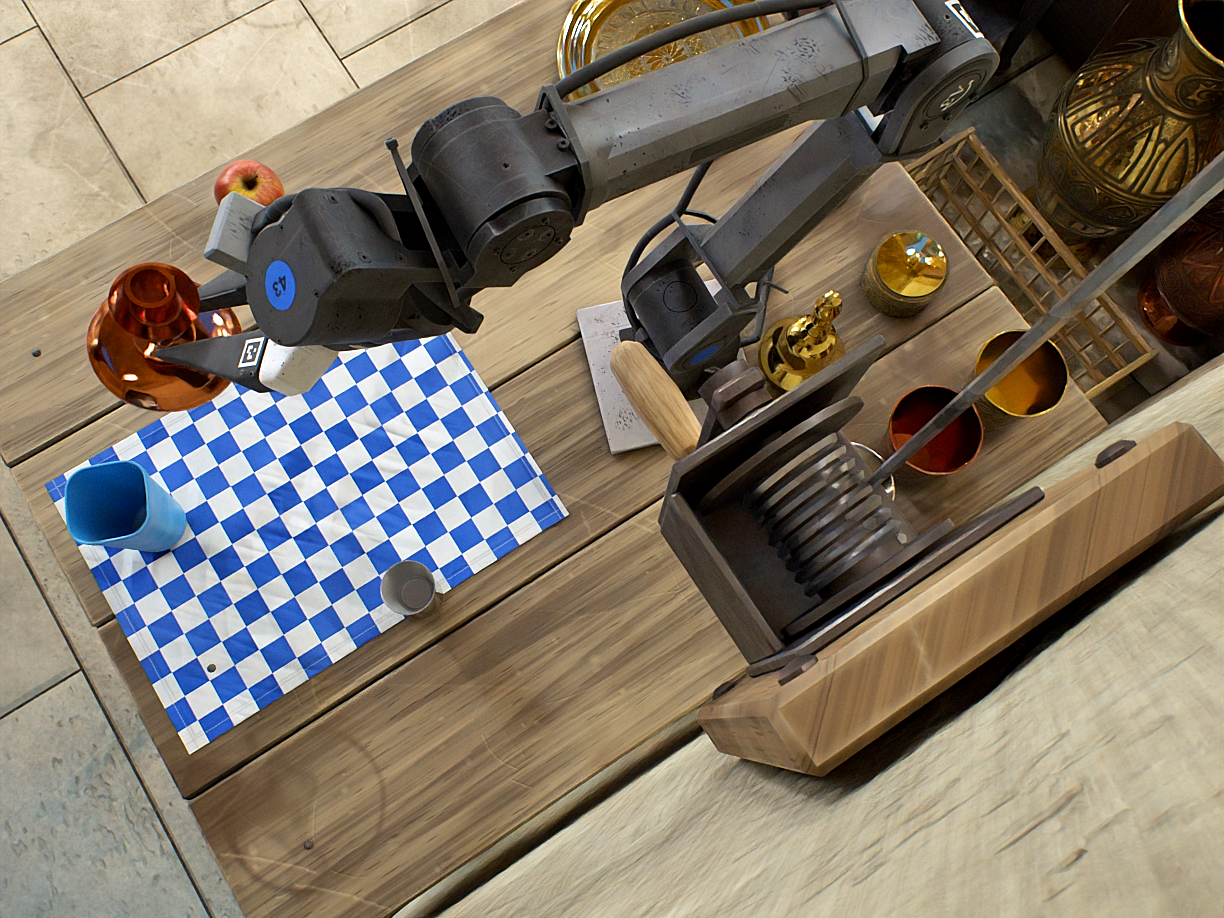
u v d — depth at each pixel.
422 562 0.912
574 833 0.762
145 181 1.945
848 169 0.685
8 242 1.911
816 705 0.330
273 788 0.864
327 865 0.850
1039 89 2.020
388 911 0.842
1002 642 0.338
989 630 0.337
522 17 1.050
